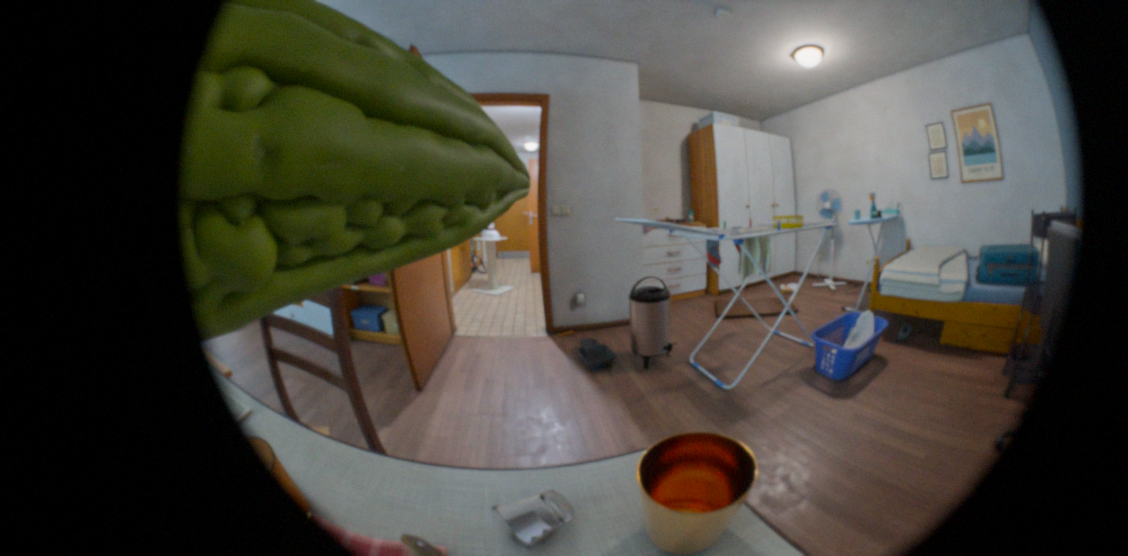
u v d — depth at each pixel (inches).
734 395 45.49
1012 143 25.06
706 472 5.45
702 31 76.67
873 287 57.16
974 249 43.30
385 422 24.46
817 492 15.20
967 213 47.82
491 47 77.92
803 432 28.89
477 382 48.17
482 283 140.03
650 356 61.25
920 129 67.76
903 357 36.52
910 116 71.63
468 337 71.18
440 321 61.43
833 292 97.17
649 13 68.59
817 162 125.56
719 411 40.98
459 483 5.16
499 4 57.50
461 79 76.48
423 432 26.69
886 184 86.91
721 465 5.24
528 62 84.89
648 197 134.22
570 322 85.04
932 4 30.42
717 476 5.19
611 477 7.16
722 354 64.82
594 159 91.38
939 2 27.84
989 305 19.93
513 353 65.72
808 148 130.84
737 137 126.85
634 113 97.36
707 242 61.58
